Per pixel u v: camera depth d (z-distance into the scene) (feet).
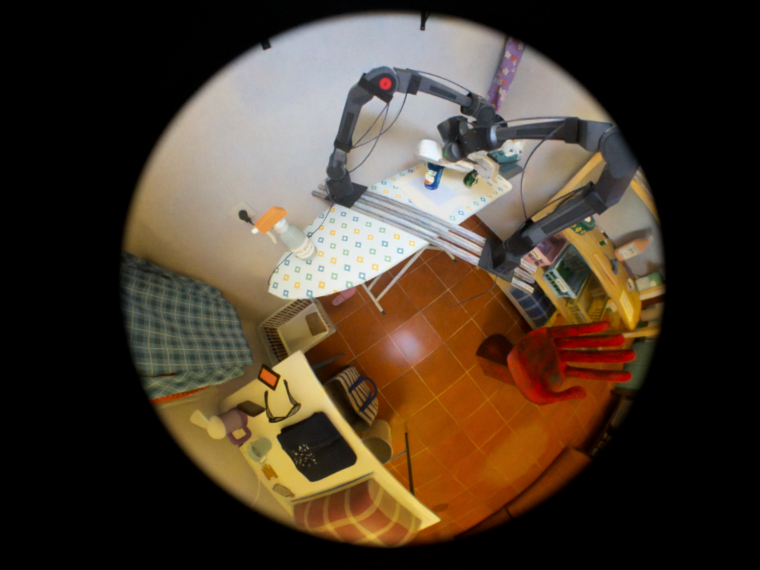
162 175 0.687
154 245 0.980
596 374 1.669
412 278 4.691
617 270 1.617
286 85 0.887
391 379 3.818
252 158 1.270
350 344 4.123
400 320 4.314
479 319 4.260
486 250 1.586
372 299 4.442
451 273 4.720
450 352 4.003
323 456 1.300
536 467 2.561
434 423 3.395
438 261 4.852
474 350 3.992
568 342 2.275
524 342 2.714
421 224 1.722
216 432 1.013
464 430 3.280
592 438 2.501
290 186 1.857
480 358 3.703
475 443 3.121
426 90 0.829
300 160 1.657
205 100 0.551
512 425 3.201
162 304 1.004
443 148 1.313
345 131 1.106
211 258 1.747
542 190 2.814
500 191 2.001
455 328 4.205
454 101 0.898
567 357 2.313
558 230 0.816
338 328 4.263
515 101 1.982
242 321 3.349
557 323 4.087
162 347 0.784
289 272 1.638
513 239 1.142
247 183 1.441
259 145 1.214
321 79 1.002
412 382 3.781
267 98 0.892
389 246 1.710
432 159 1.346
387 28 0.728
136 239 0.752
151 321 0.770
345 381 2.969
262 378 1.690
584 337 1.982
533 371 2.549
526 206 3.413
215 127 0.790
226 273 2.123
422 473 2.887
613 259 1.779
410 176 2.074
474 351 3.983
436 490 2.651
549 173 2.450
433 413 3.489
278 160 1.484
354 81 1.170
